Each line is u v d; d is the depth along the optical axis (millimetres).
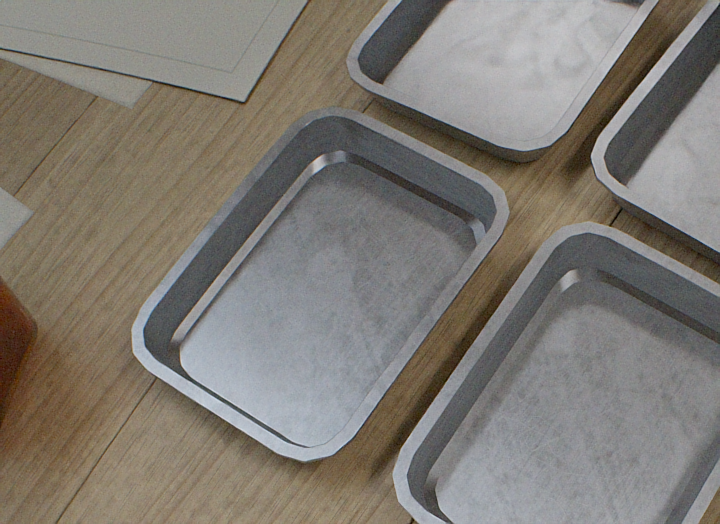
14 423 524
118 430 522
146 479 515
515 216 550
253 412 522
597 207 551
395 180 555
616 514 507
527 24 584
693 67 571
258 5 589
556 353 529
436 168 532
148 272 545
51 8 595
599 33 582
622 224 549
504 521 507
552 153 561
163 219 553
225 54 579
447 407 494
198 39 583
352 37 584
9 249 551
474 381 507
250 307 537
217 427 521
